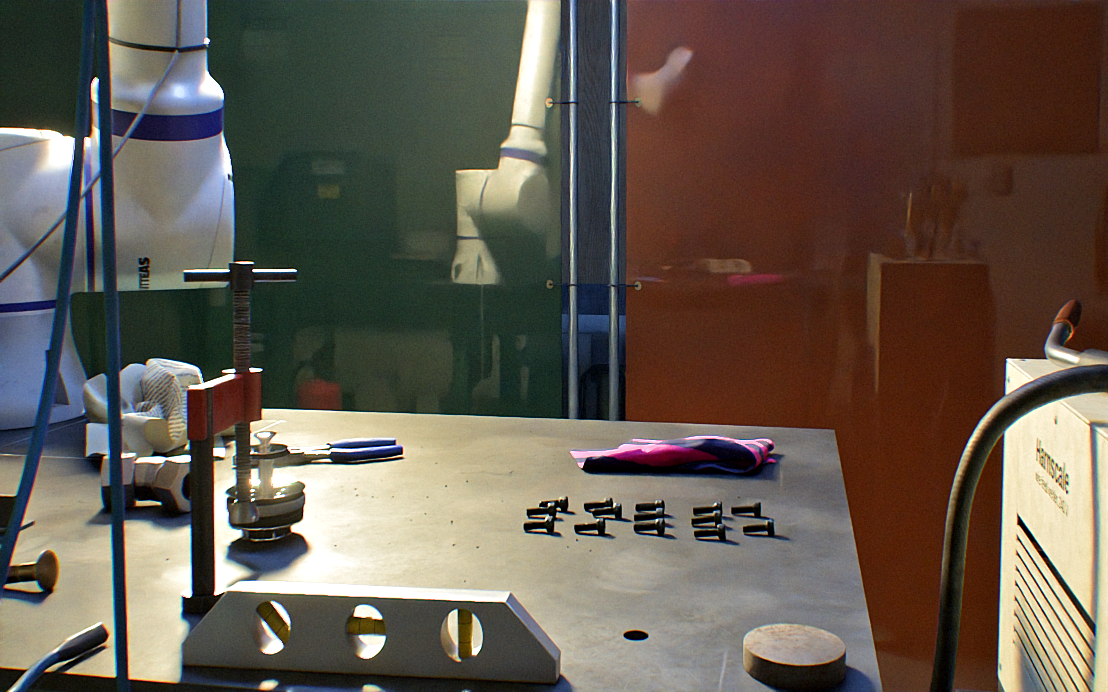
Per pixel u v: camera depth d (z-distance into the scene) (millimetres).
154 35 1340
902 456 2259
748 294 2287
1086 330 2181
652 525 907
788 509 980
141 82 1348
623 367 4242
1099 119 2148
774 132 2253
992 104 2179
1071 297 2181
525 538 895
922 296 2228
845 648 647
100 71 574
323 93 2410
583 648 680
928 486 2255
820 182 2245
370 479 1080
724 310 2298
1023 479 1201
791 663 625
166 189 1373
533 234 2355
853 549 871
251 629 651
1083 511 956
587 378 4261
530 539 892
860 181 2232
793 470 1118
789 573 815
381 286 2421
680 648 680
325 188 2426
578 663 658
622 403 4109
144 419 1123
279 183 2443
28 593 773
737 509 959
